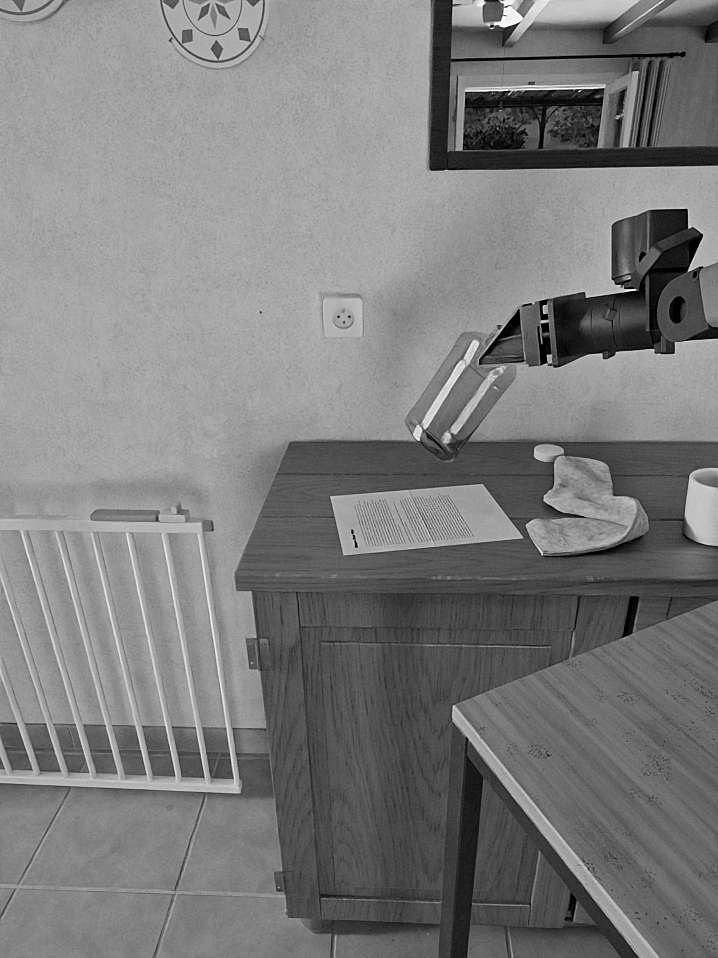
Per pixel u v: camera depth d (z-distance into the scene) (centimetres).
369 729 91.4
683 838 43.4
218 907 124.0
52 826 140.5
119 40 95.4
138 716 134.9
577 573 77.8
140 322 113.6
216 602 139.5
